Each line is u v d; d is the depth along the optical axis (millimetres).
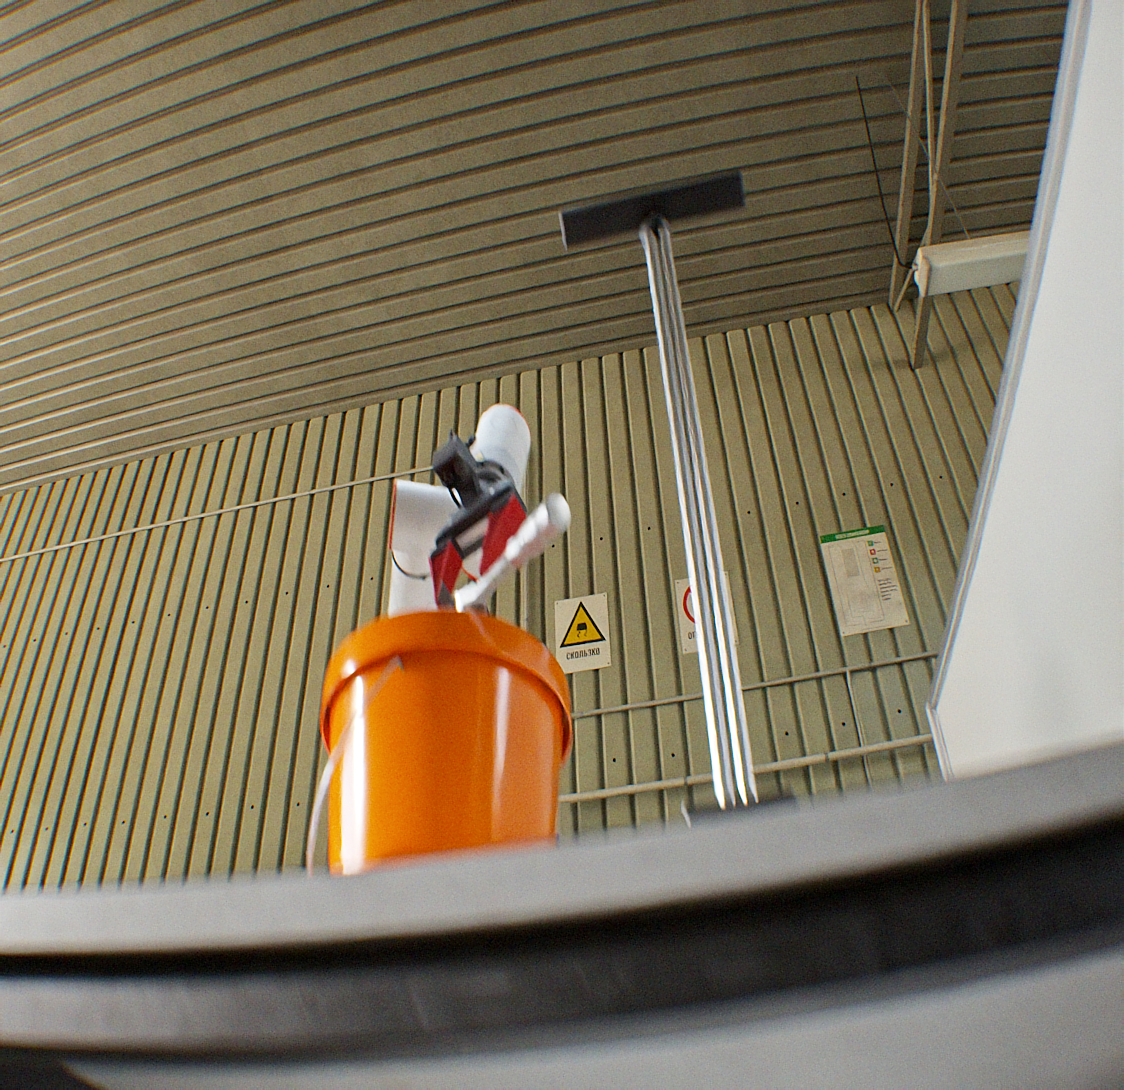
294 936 422
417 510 1179
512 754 734
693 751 3222
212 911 438
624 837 415
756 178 3819
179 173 3695
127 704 3877
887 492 3657
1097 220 1020
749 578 3576
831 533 3606
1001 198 3866
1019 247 2687
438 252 4031
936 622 3285
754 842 400
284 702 3709
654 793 3166
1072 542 1207
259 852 3360
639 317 4312
